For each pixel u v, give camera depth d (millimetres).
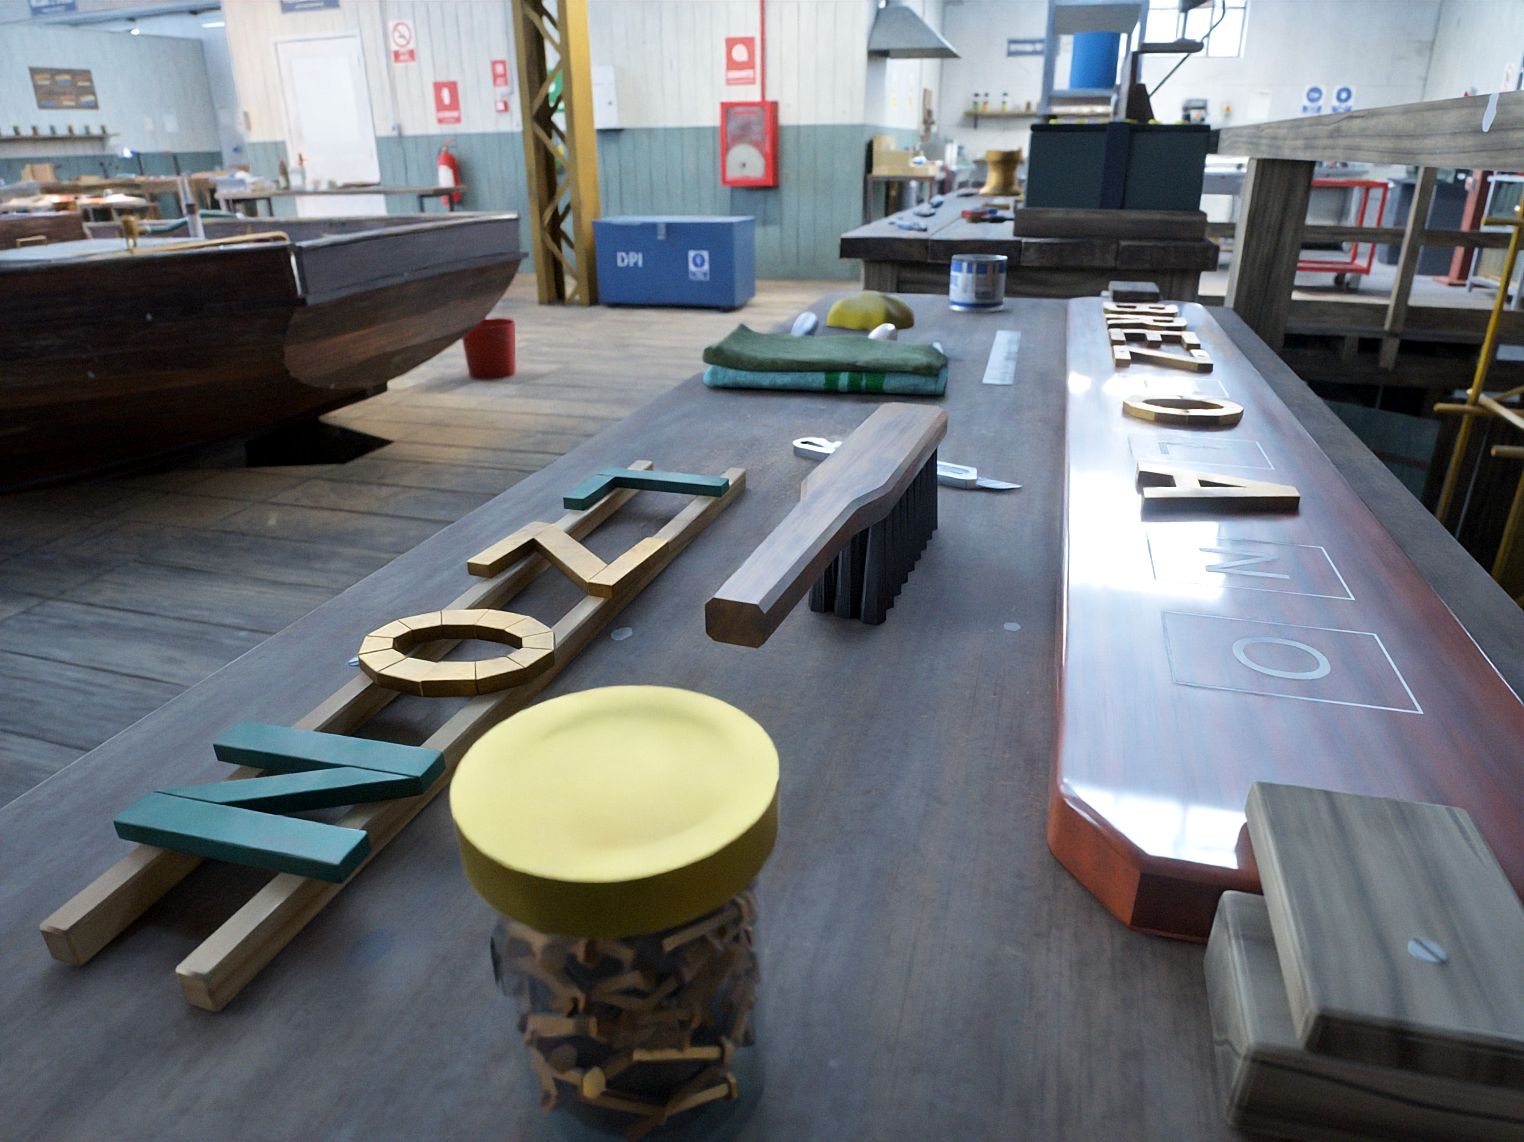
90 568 2572
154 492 3159
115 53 12374
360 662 398
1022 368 998
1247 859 268
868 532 489
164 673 2041
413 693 382
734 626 330
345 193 6938
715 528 586
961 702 401
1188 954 273
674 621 472
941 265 1825
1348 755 313
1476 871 240
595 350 5279
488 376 4638
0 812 336
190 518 2923
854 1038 249
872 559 456
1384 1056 201
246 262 2565
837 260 7852
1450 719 331
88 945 271
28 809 337
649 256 6460
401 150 8547
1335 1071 207
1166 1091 232
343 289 2762
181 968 253
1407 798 291
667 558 532
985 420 810
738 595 330
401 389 4483
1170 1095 231
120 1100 231
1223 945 246
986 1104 231
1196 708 341
